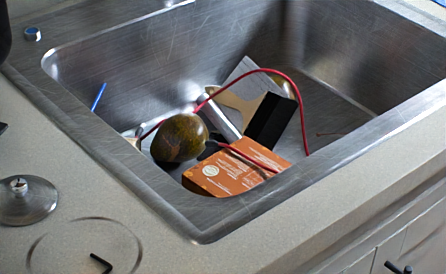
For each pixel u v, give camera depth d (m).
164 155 1.136
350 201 0.829
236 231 0.783
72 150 0.876
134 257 0.746
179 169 1.155
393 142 0.920
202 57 1.265
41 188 0.809
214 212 0.801
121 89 1.173
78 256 0.742
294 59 1.397
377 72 1.262
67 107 0.940
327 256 0.953
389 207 1.011
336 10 1.287
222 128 1.196
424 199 1.065
